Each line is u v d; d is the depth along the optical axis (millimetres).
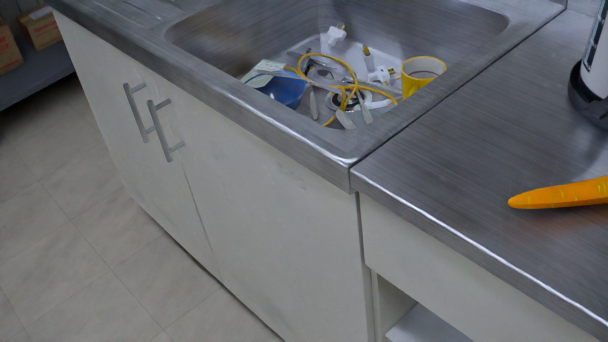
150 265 1681
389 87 1088
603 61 664
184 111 1025
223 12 1107
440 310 723
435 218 614
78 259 1729
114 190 1955
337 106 1080
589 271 537
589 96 705
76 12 1177
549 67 804
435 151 695
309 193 825
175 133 1125
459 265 640
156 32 1019
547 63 812
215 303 1554
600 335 505
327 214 817
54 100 2463
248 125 830
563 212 598
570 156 661
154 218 1670
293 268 1031
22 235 1837
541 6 939
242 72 1196
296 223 915
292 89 1079
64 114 2365
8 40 2297
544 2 949
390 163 688
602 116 647
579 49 832
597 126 696
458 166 670
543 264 551
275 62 1112
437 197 637
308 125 757
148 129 1159
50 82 2287
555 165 653
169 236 1762
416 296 751
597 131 689
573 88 723
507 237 582
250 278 1261
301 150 751
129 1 1163
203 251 1442
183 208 1369
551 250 562
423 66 1019
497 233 588
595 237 567
